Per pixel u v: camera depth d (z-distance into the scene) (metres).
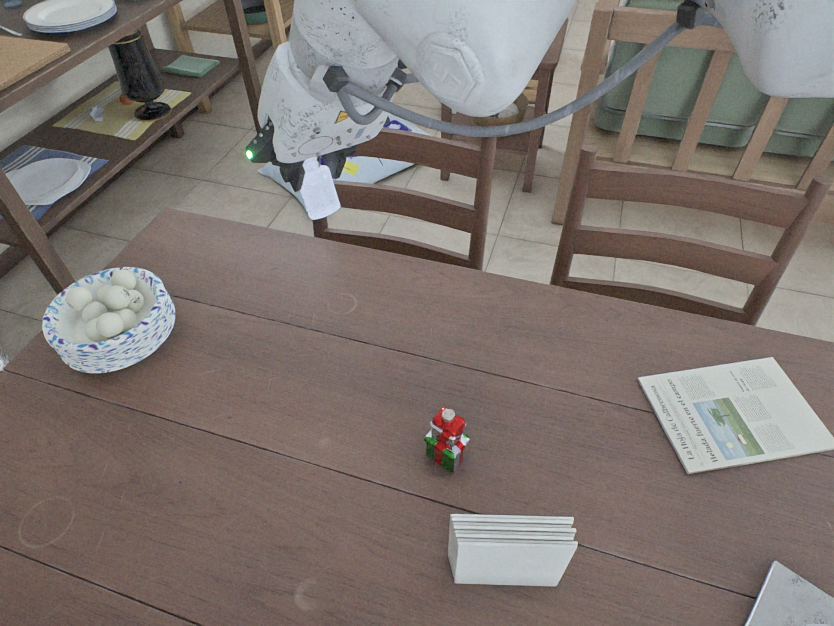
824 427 0.748
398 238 1.227
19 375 0.849
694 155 2.003
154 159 2.627
